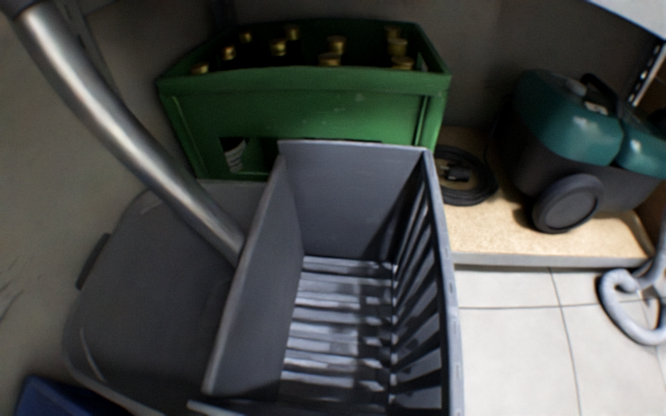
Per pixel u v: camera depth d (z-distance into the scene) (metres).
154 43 0.361
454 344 0.122
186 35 0.438
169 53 0.405
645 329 0.333
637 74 0.401
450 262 0.152
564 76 0.376
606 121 0.290
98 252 0.286
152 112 0.395
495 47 0.505
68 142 0.245
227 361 0.139
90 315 0.239
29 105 0.182
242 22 0.545
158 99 0.404
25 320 0.186
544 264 0.432
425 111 0.309
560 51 0.461
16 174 0.180
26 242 0.197
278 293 0.246
